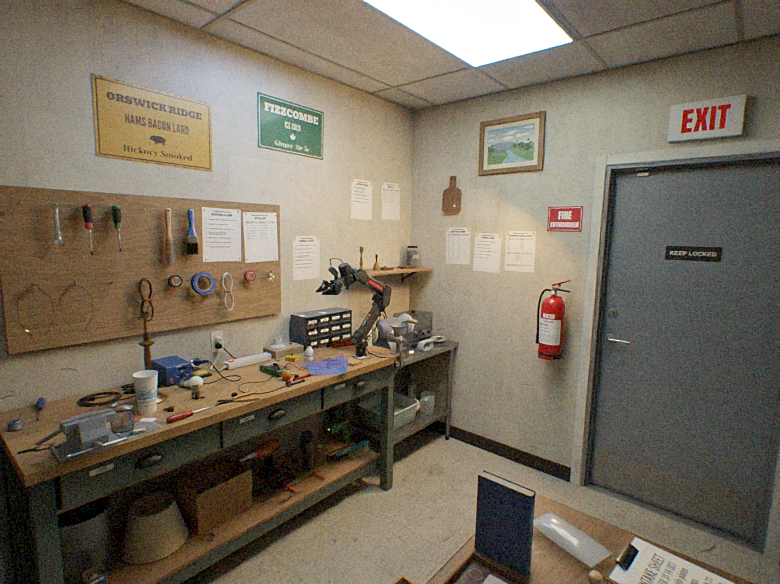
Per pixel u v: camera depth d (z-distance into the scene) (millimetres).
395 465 3049
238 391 1969
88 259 1852
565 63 2454
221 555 1979
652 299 2552
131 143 1956
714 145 2233
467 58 2380
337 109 2851
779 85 2065
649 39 2134
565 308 2813
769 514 2231
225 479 2275
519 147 2908
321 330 2711
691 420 2479
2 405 1708
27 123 1679
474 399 3321
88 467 1436
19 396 1745
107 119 1876
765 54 2087
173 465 1654
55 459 1366
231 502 2133
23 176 1686
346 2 1847
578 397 2795
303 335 2640
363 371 2371
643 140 2447
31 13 1656
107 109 1873
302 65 2565
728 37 2095
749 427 2311
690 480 2508
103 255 1893
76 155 1808
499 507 1121
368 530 2381
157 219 2046
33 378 1774
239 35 2183
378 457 2785
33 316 1730
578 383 2787
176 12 1963
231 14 1959
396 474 2936
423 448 3297
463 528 2413
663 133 2383
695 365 2443
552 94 2747
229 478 2342
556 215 2795
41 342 1758
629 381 2672
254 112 2402
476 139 3117
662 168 2435
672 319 2496
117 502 2066
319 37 2188
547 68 2533
